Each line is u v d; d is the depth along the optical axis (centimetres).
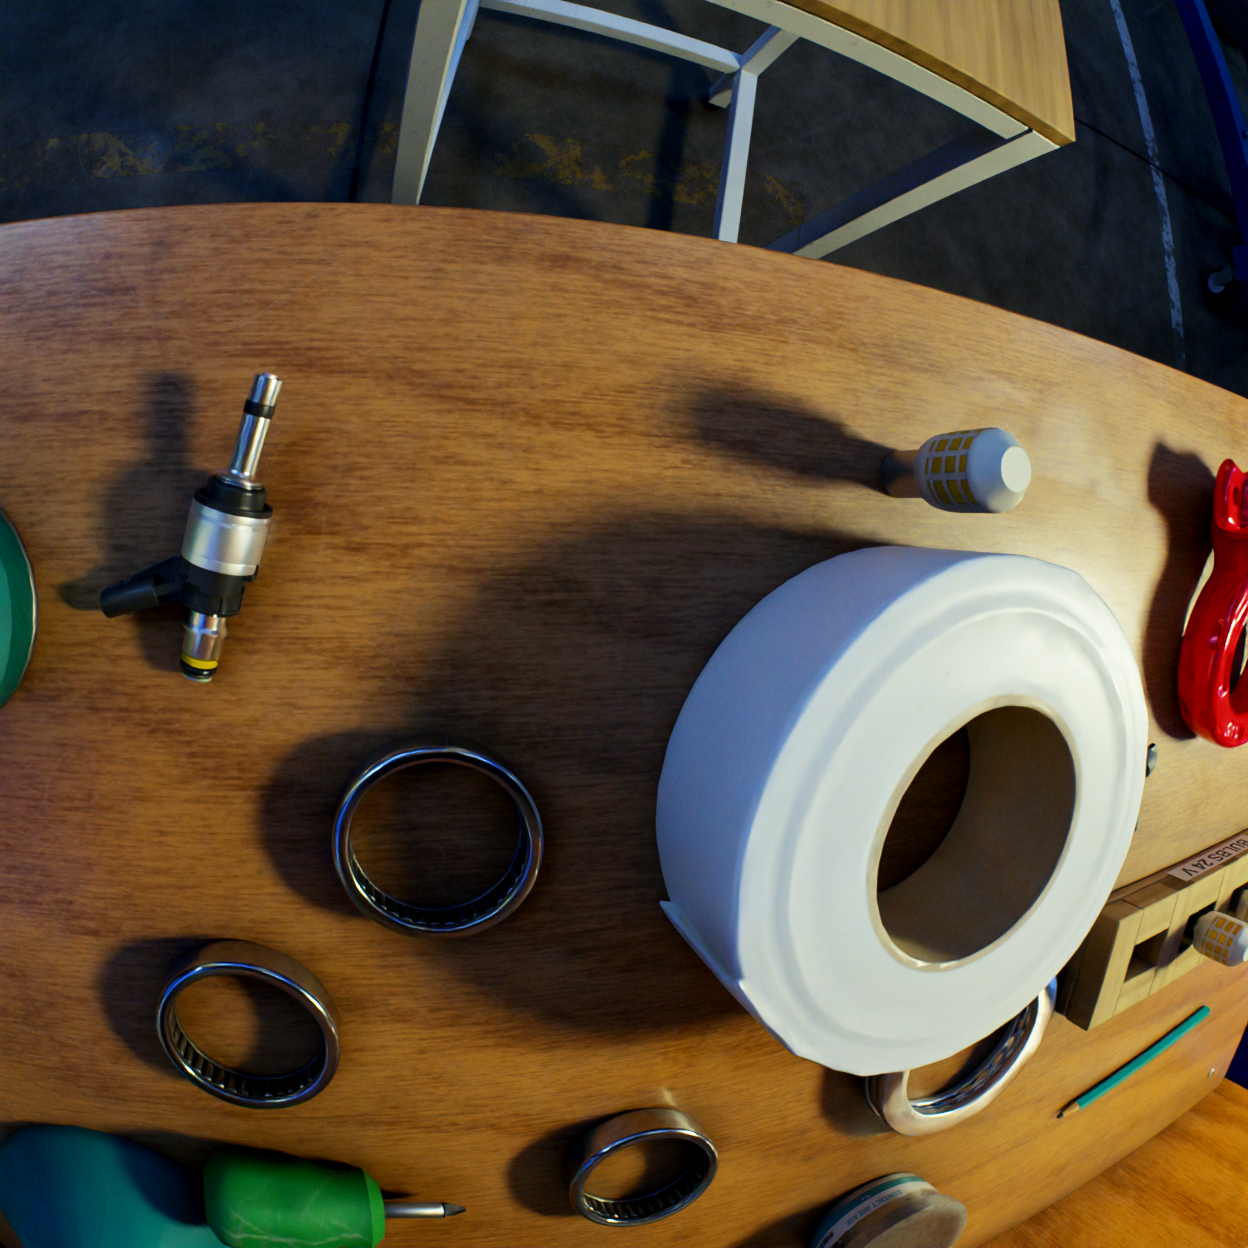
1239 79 157.4
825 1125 26.1
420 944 20.3
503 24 91.8
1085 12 130.2
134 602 16.2
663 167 101.8
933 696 18.5
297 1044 19.3
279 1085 18.5
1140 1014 33.5
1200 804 32.5
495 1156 21.7
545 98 95.3
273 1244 16.0
